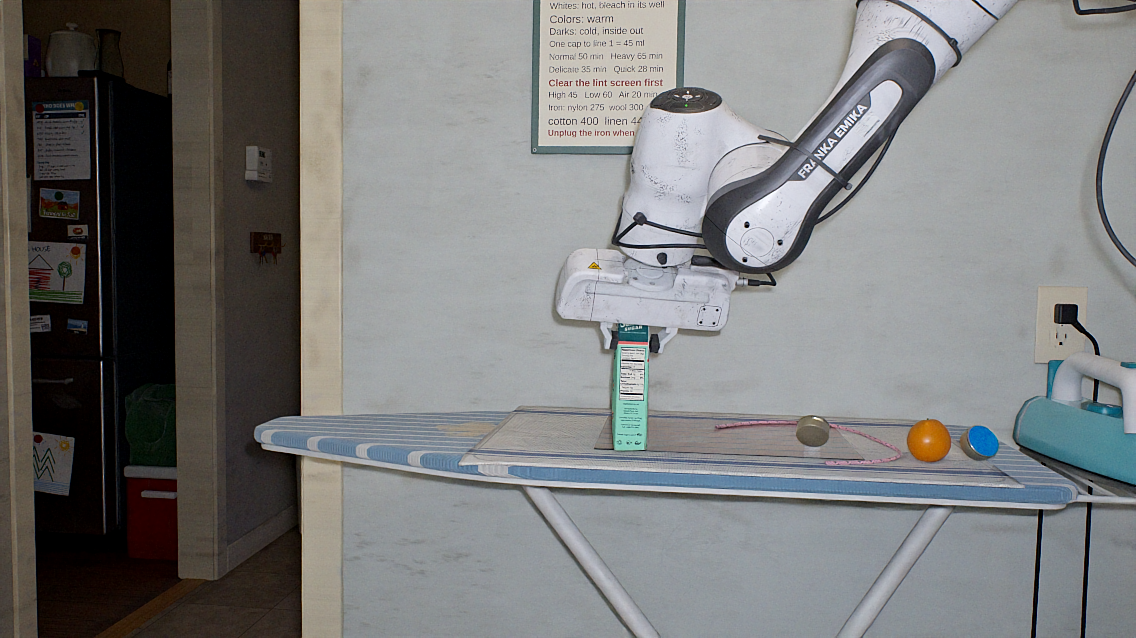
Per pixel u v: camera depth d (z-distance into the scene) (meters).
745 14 1.364
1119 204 1.320
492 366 1.447
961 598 1.384
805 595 1.412
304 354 1.468
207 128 3.027
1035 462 1.092
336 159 1.440
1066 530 1.359
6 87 2.101
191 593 3.012
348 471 1.487
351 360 1.474
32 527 2.222
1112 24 1.305
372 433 1.201
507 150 1.421
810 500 1.401
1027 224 1.336
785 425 1.296
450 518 1.472
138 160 3.449
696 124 0.882
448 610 1.483
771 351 1.393
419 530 1.479
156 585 3.079
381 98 1.439
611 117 1.389
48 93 3.218
